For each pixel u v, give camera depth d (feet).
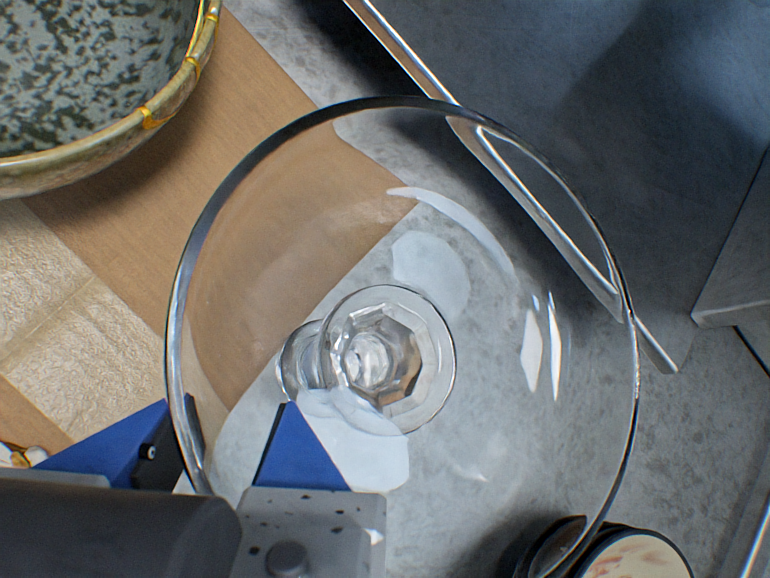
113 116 0.705
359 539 0.287
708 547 1.142
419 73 0.827
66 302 0.709
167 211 0.783
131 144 0.588
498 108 0.865
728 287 0.945
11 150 0.657
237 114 0.851
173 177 0.795
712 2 1.201
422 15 0.835
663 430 1.138
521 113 0.884
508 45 0.899
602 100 0.973
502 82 0.879
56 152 0.524
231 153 0.837
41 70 0.697
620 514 1.052
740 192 1.109
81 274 0.722
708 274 1.016
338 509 0.343
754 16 1.276
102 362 0.715
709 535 1.148
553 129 0.908
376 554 0.331
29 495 0.234
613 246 0.920
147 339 0.744
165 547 0.209
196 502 0.240
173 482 0.463
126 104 0.712
